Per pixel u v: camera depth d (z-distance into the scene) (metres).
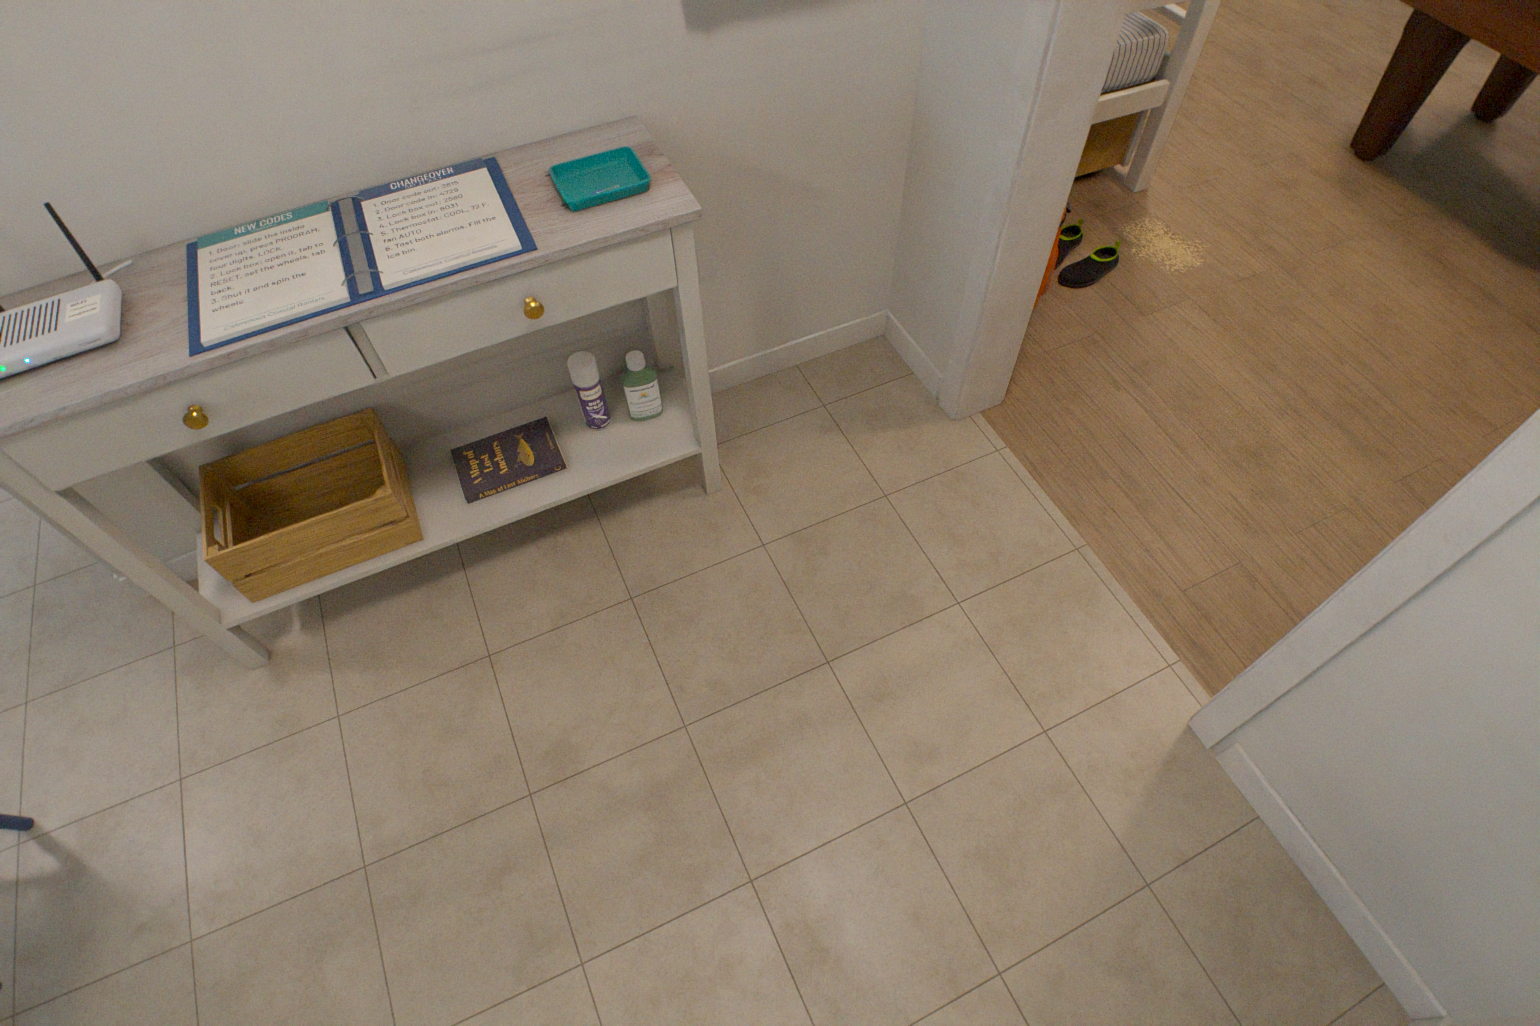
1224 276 2.407
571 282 1.308
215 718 1.639
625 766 1.579
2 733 1.618
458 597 1.801
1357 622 1.141
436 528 1.682
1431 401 2.109
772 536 1.885
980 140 1.565
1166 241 2.504
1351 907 1.350
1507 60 2.773
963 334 1.869
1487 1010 1.159
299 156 1.272
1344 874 1.357
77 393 1.082
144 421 1.153
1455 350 2.222
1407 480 1.957
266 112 1.202
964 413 2.070
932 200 1.803
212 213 1.276
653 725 1.627
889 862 1.471
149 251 1.264
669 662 1.706
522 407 1.875
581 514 1.927
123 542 1.318
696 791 1.550
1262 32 3.347
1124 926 1.400
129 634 1.753
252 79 1.160
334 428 1.644
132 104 1.112
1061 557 1.842
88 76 1.063
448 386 1.760
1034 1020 1.320
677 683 1.678
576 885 1.453
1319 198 2.642
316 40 1.160
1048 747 1.590
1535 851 1.006
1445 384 2.146
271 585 1.569
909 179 1.859
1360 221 2.570
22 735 1.616
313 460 1.747
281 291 1.179
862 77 1.619
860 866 1.468
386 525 1.678
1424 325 2.282
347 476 1.755
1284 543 1.856
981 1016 1.326
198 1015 1.327
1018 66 1.369
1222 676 1.669
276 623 1.767
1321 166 2.753
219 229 1.300
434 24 1.215
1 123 1.054
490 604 1.790
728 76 1.494
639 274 1.356
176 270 1.234
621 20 1.333
